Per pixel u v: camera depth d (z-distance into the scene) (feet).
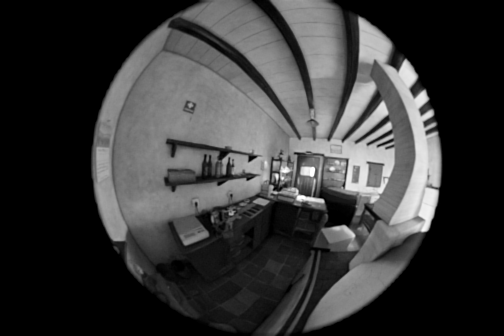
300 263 3.136
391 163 5.392
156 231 1.116
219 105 3.564
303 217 5.514
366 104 2.733
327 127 7.847
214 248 2.044
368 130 5.243
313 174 11.741
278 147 10.128
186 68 1.481
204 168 2.884
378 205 1.109
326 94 3.672
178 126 2.225
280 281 1.987
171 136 2.064
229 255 2.561
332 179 10.120
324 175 11.083
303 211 6.503
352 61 0.831
